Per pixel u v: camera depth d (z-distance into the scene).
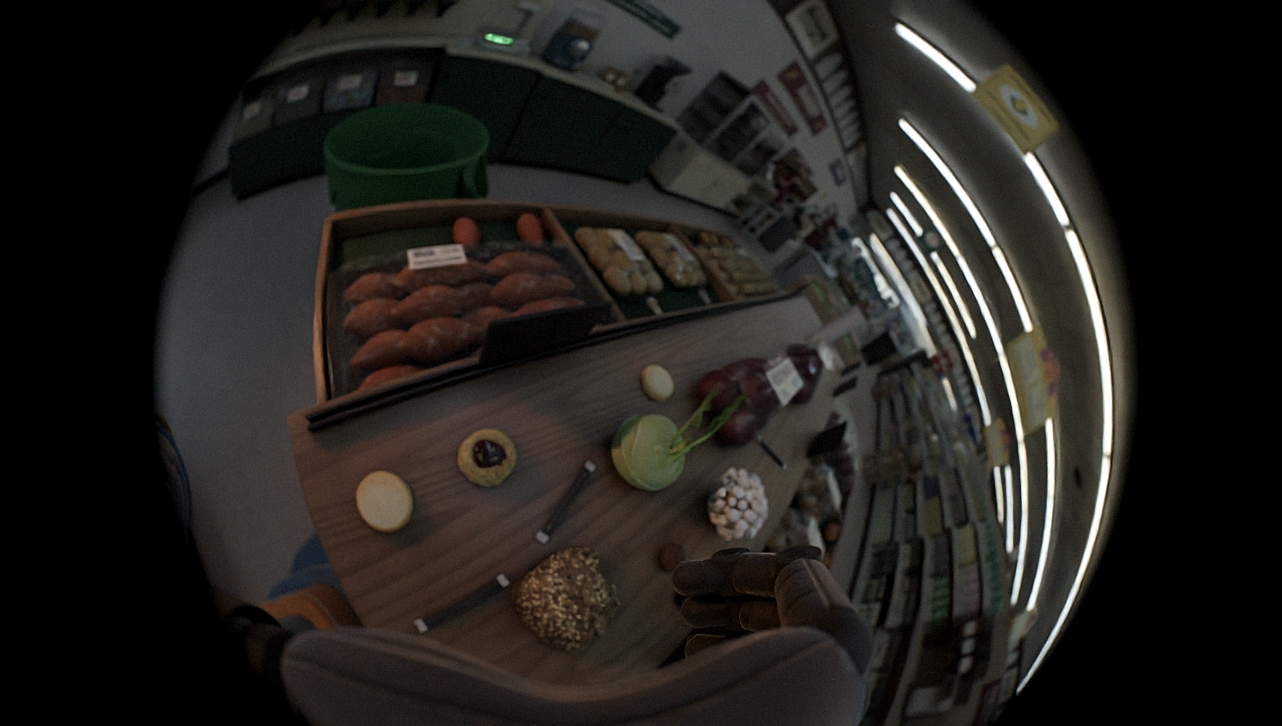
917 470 3.222
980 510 1.617
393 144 0.720
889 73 1.652
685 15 1.430
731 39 1.805
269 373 0.549
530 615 0.207
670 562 0.324
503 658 0.183
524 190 1.941
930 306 8.627
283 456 0.516
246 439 0.388
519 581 0.232
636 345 0.491
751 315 0.832
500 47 1.013
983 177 1.479
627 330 0.495
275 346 0.594
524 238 0.681
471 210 0.606
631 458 0.330
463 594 0.200
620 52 1.721
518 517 0.272
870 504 3.276
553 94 1.494
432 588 0.185
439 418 0.267
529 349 0.338
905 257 8.853
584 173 2.523
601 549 0.306
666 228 1.189
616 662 0.239
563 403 0.367
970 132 1.141
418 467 0.233
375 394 0.220
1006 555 1.085
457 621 0.181
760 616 0.080
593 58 1.695
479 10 0.766
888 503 2.966
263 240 0.555
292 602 0.142
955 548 1.516
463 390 0.296
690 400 0.509
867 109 3.220
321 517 0.143
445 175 0.651
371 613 0.132
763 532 0.470
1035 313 1.624
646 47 1.740
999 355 3.735
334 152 0.441
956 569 1.307
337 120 0.643
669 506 0.387
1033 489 2.390
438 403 0.273
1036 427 1.269
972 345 5.904
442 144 0.841
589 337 0.430
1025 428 1.403
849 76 2.486
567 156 2.142
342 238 0.395
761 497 0.381
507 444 0.287
